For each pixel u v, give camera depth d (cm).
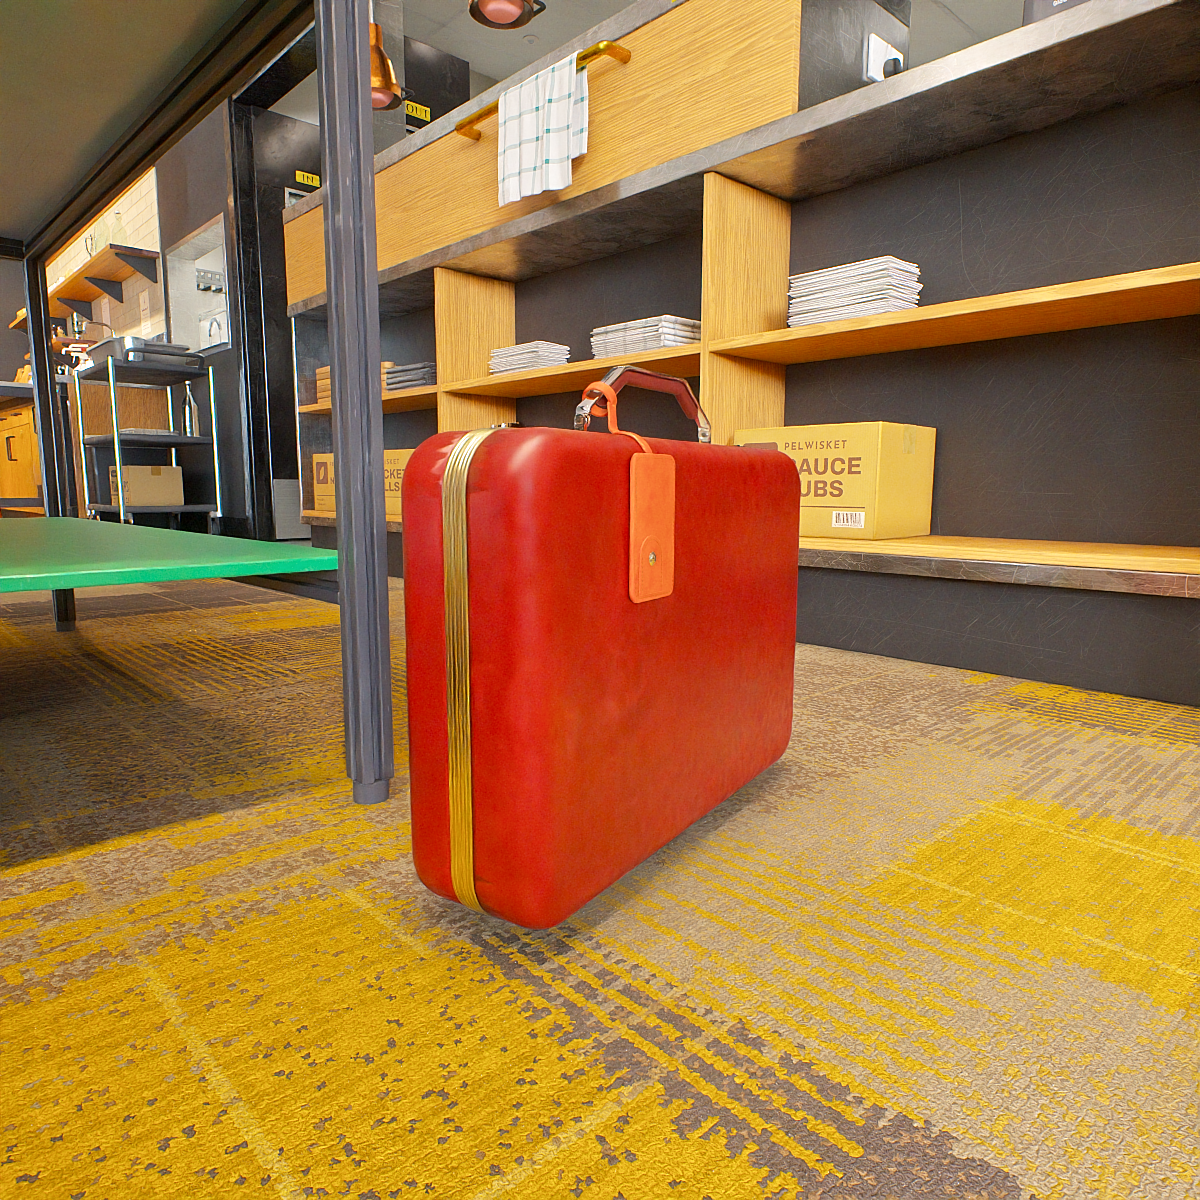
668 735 61.3
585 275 220.4
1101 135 131.9
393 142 314.2
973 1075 41.6
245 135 400.0
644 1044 43.8
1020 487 145.6
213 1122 38.4
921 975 50.0
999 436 147.4
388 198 238.1
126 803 76.7
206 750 92.0
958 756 90.6
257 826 71.6
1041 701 113.8
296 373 296.0
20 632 165.1
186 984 49.0
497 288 238.5
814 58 144.4
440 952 52.3
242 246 404.3
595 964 51.1
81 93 96.6
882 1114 39.0
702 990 48.5
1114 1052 43.3
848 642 148.2
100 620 179.9
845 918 56.6
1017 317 127.7
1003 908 58.0
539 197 190.7
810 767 86.9
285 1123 38.3
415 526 50.5
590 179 178.2
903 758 89.8
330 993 48.1
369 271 70.9
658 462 55.9
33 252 150.9
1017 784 82.1
